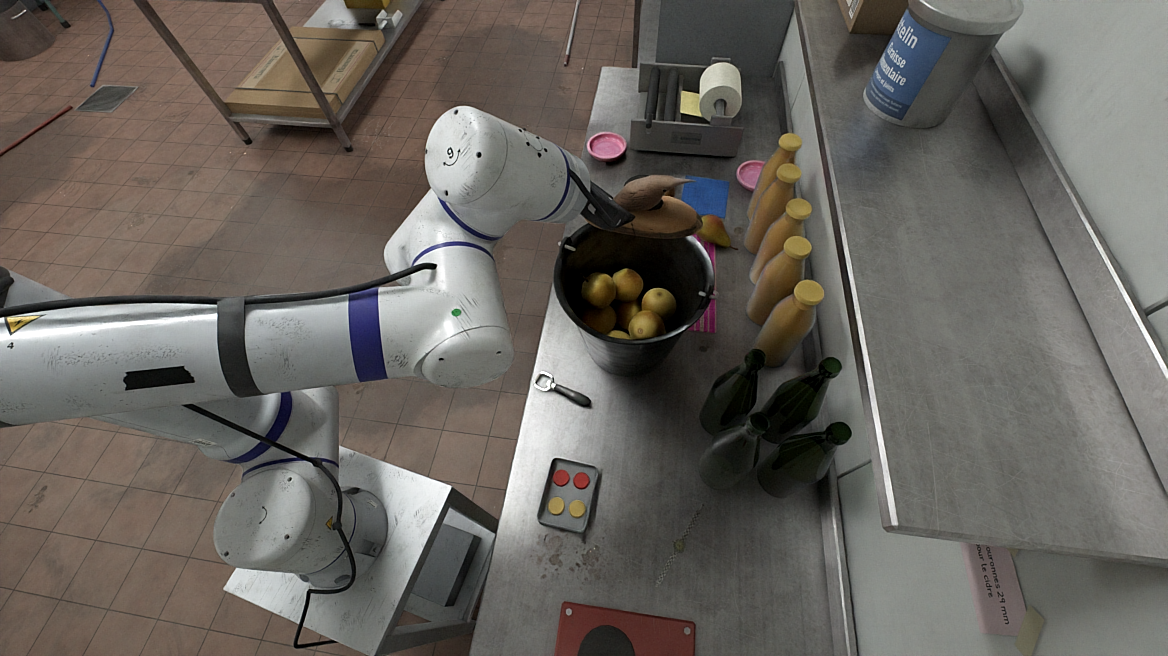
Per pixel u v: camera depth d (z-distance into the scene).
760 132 1.513
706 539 0.894
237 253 2.458
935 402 0.382
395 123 3.001
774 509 0.919
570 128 2.941
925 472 0.353
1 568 1.687
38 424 1.979
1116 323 0.391
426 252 0.522
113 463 1.887
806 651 0.799
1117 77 0.423
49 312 0.385
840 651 0.773
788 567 0.866
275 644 1.559
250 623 1.591
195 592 1.642
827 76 0.621
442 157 0.478
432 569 1.449
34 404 0.367
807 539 0.890
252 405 0.767
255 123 3.033
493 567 0.875
